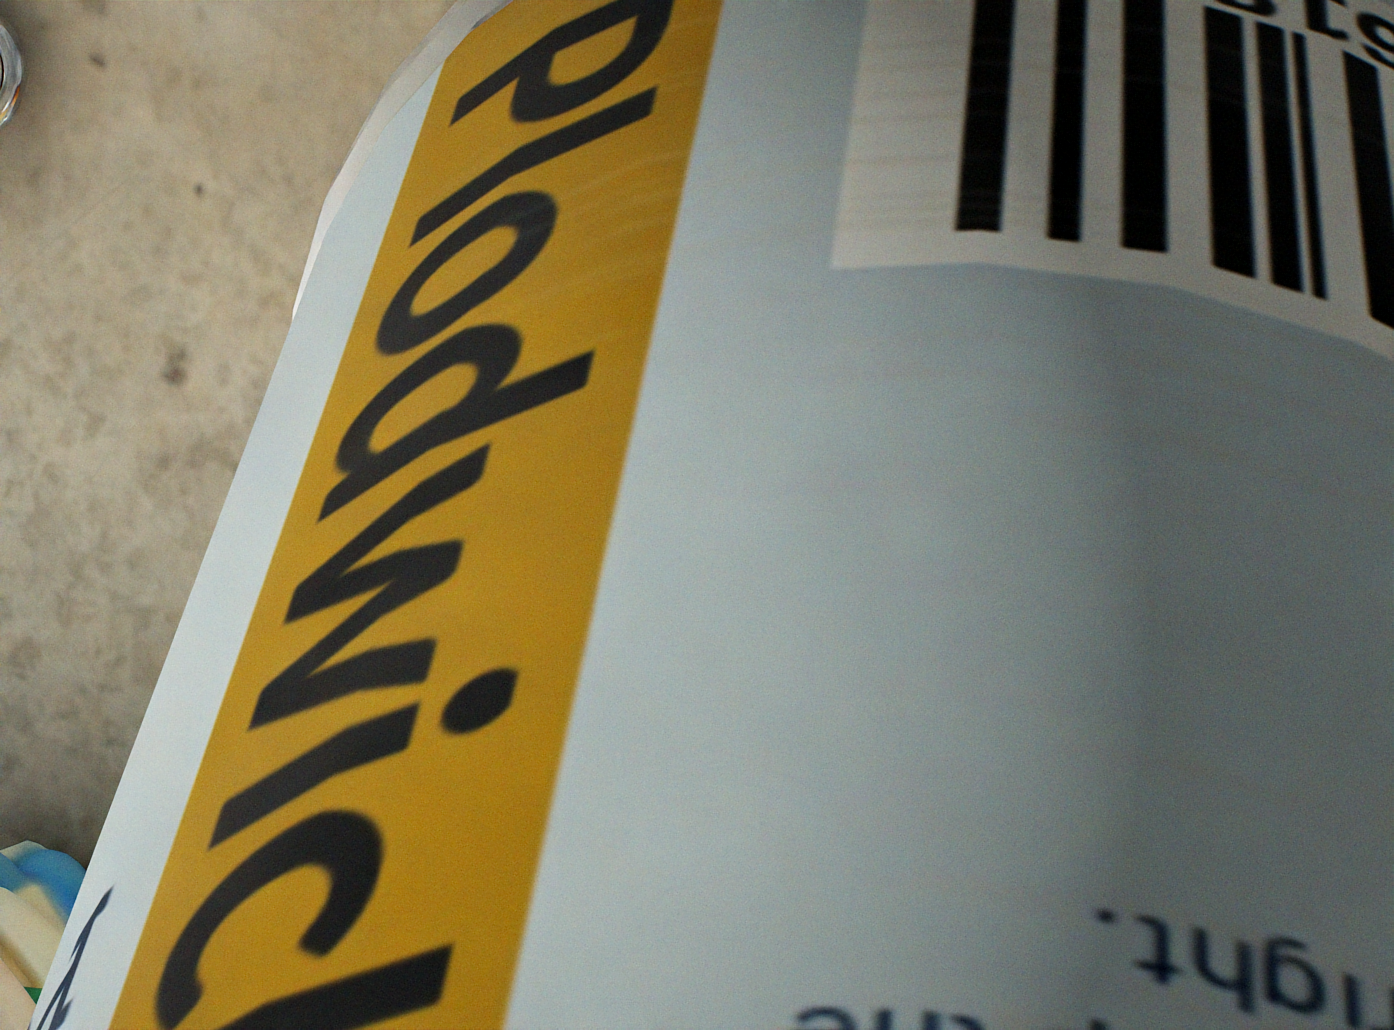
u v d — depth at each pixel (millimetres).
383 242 165
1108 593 117
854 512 122
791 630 117
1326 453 126
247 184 375
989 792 109
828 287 135
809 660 116
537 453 133
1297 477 125
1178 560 119
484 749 118
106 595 398
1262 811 109
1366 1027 102
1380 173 145
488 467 135
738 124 149
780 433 127
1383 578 121
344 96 367
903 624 116
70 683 403
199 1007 116
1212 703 113
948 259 136
